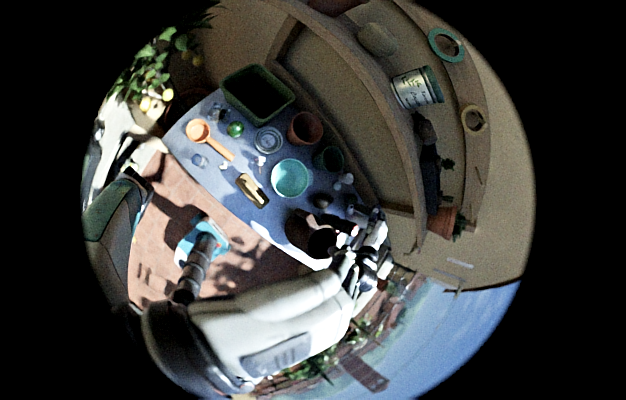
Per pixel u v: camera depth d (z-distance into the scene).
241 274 1.198
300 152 0.465
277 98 0.343
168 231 0.780
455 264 0.461
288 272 1.485
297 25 0.133
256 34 0.199
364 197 0.631
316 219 0.387
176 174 0.788
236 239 1.148
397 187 0.504
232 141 0.346
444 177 0.286
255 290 0.054
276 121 0.403
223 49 0.292
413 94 0.124
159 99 0.348
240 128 0.307
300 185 0.456
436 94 0.093
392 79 0.136
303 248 0.334
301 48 0.232
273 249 1.355
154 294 0.578
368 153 0.481
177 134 0.246
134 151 0.317
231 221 1.109
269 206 0.438
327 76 0.299
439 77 0.101
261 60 0.331
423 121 0.162
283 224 0.471
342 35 0.084
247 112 0.300
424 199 0.265
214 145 0.293
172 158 0.740
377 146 0.422
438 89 0.083
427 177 0.221
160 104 0.396
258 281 1.304
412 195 0.241
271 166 0.422
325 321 0.054
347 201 0.575
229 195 0.368
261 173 0.409
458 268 0.449
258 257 1.279
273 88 0.332
